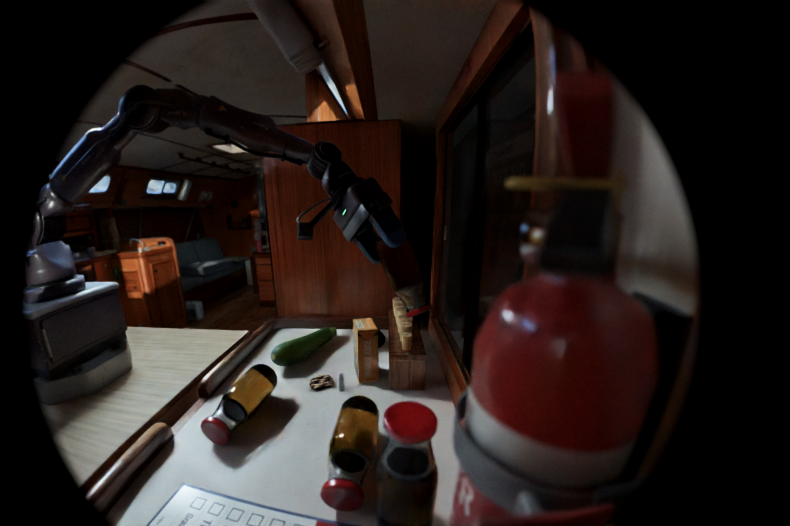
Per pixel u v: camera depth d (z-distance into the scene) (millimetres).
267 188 733
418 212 1305
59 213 431
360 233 520
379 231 447
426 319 917
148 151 2680
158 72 1229
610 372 96
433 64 393
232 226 5240
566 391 102
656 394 123
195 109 408
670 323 117
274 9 523
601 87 58
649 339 98
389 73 426
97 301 516
